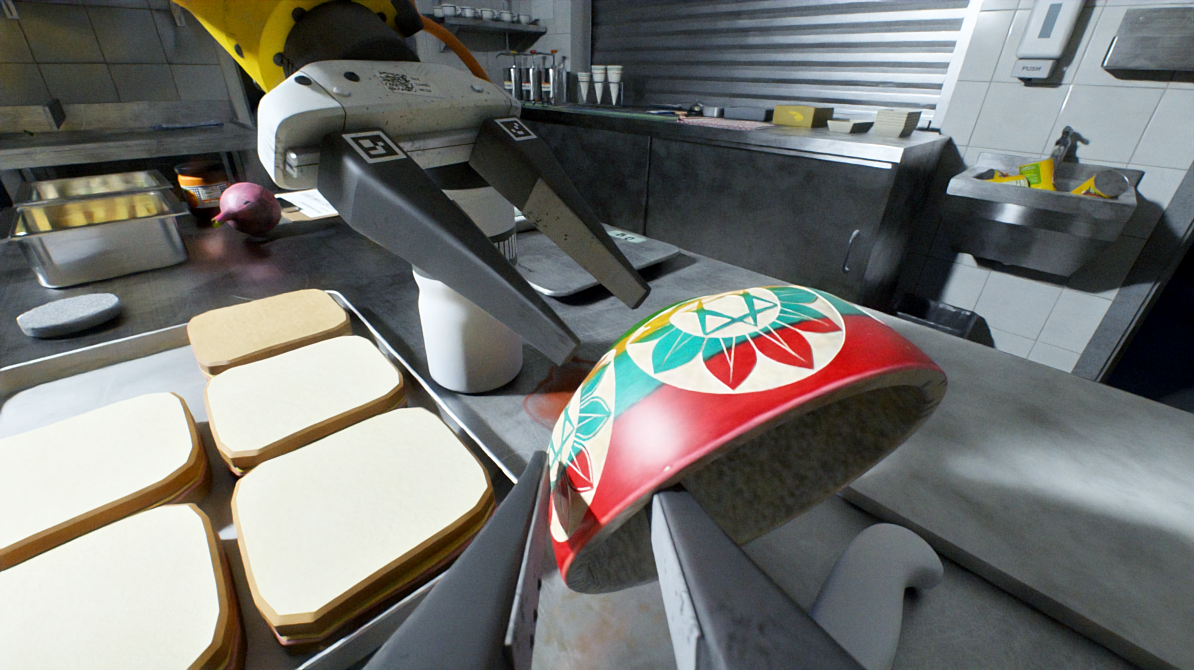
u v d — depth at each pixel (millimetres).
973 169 1522
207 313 393
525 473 132
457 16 2644
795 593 220
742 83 2229
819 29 1942
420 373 375
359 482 235
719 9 2219
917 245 1805
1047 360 1621
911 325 444
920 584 215
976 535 237
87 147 1427
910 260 1838
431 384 362
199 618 174
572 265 545
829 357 122
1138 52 1193
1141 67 1198
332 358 336
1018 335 1662
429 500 226
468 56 269
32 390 337
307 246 637
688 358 130
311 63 186
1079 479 272
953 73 1651
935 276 1793
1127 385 1923
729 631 72
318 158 175
